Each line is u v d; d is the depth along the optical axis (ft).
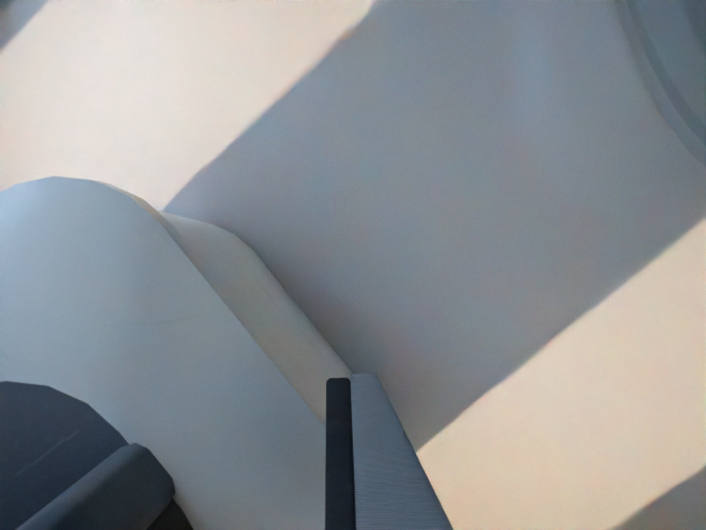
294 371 0.408
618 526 0.614
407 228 0.612
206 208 0.615
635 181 0.608
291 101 0.612
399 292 0.614
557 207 0.610
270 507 0.336
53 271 0.338
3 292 0.336
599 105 0.607
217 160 0.614
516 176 0.610
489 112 0.609
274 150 0.613
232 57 0.613
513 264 0.611
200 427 0.335
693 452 0.611
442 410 0.615
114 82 0.615
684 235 0.608
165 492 0.320
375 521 0.252
